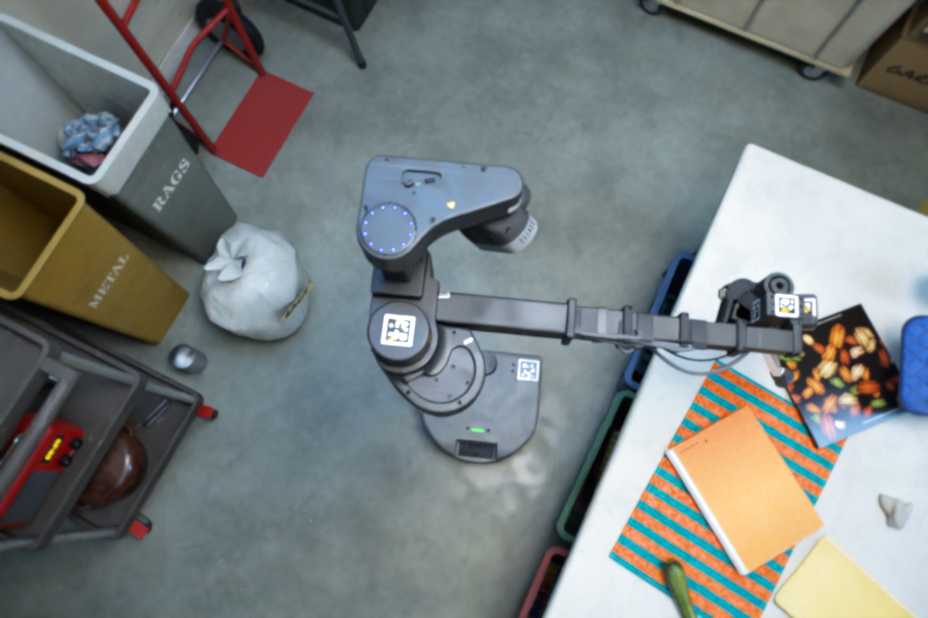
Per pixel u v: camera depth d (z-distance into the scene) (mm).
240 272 1878
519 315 988
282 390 2182
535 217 2328
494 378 2026
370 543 2063
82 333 2080
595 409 2160
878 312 1473
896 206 1535
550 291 2260
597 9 2534
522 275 2275
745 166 1562
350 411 2164
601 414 2156
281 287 1992
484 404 2006
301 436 2145
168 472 2121
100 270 1745
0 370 1313
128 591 2034
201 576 2043
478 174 836
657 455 1400
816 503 1374
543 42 2501
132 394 1646
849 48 2210
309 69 2479
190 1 2386
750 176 1556
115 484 1870
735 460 1363
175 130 1774
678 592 1297
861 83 2422
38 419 1264
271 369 2200
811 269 1499
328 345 2219
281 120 2421
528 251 2296
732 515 1336
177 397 1898
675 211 2329
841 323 1454
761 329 989
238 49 2390
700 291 1488
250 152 2390
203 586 2036
